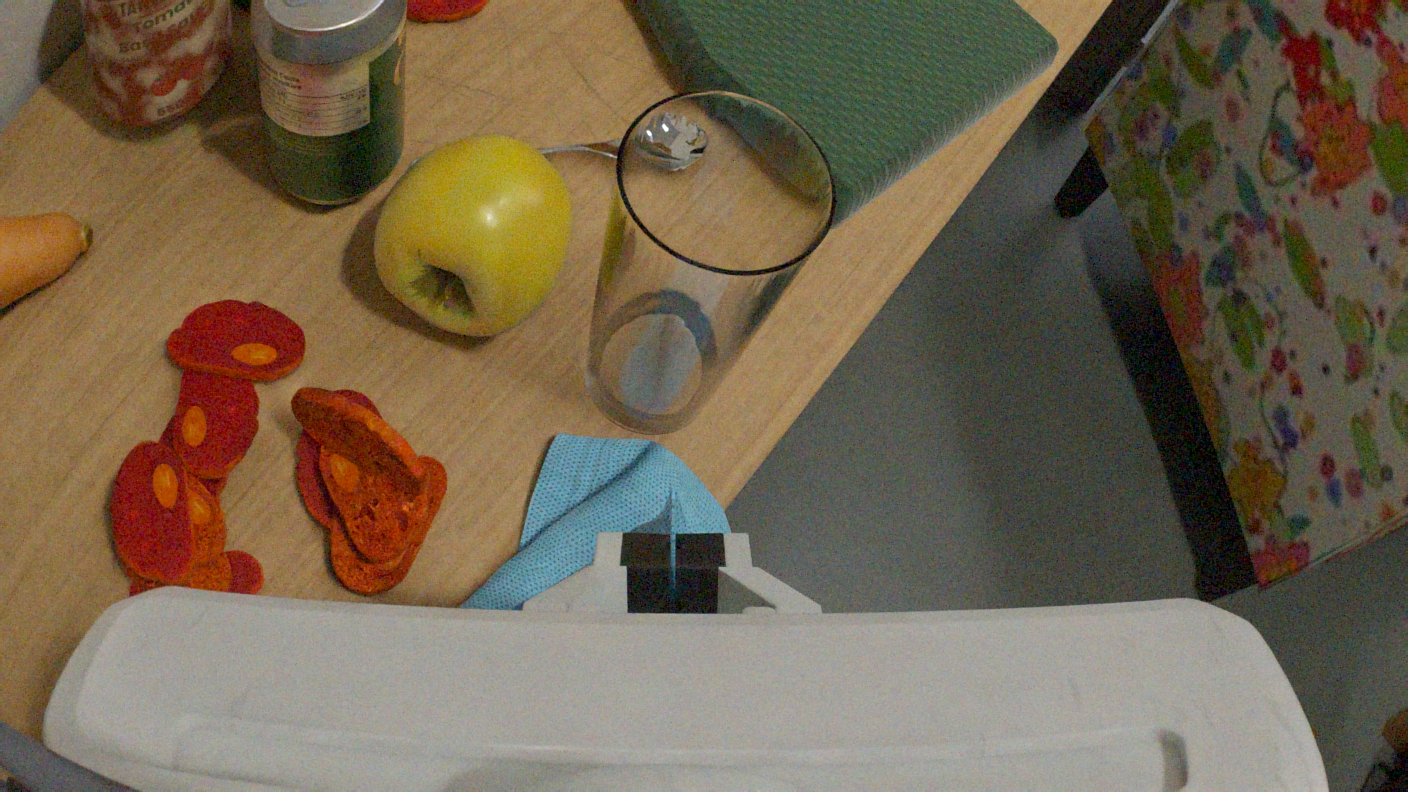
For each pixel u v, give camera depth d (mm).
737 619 175
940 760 144
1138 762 141
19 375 405
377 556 396
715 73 521
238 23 510
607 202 514
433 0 533
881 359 1586
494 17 546
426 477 401
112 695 133
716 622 173
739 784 117
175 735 134
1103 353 1691
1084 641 167
